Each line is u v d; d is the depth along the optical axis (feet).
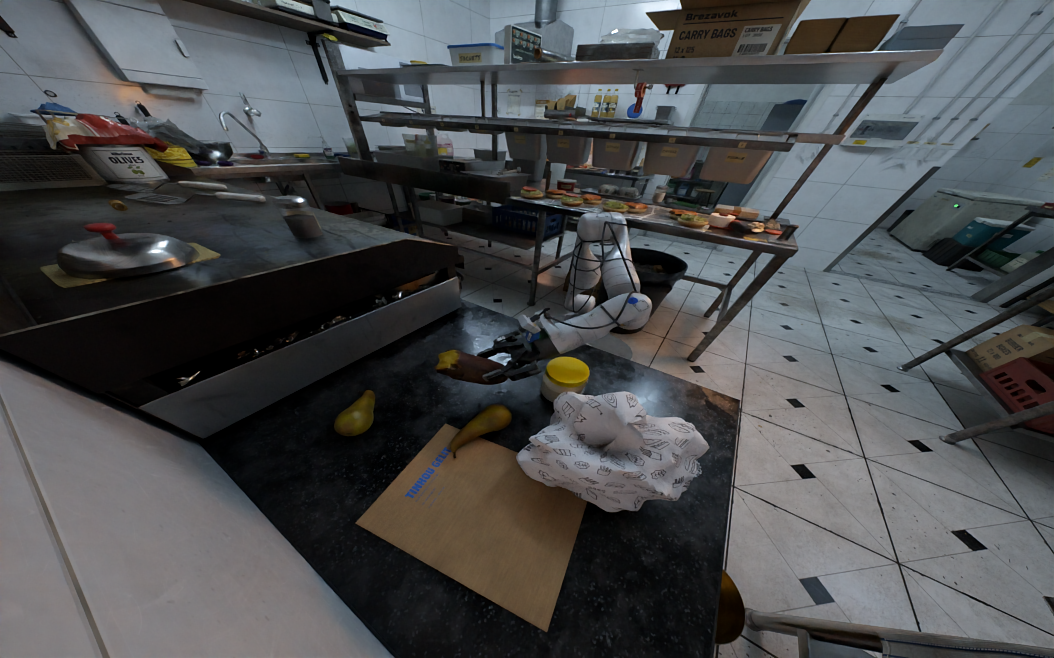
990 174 13.604
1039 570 2.884
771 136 3.812
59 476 0.687
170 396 1.385
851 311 7.443
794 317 6.986
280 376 1.777
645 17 8.194
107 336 1.117
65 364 1.069
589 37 9.051
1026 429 3.563
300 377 1.890
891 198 8.039
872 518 3.203
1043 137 12.374
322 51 7.126
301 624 0.834
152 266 1.710
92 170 3.456
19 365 1.020
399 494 1.487
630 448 1.337
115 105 5.310
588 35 9.033
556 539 1.363
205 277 1.740
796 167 8.585
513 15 9.647
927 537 3.075
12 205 2.660
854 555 2.896
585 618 1.152
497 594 1.189
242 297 1.403
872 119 7.169
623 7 8.284
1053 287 3.987
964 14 5.957
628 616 1.164
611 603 1.193
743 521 3.097
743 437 3.998
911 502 3.379
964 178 14.037
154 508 0.834
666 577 1.276
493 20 10.008
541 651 1.071
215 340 1.403
